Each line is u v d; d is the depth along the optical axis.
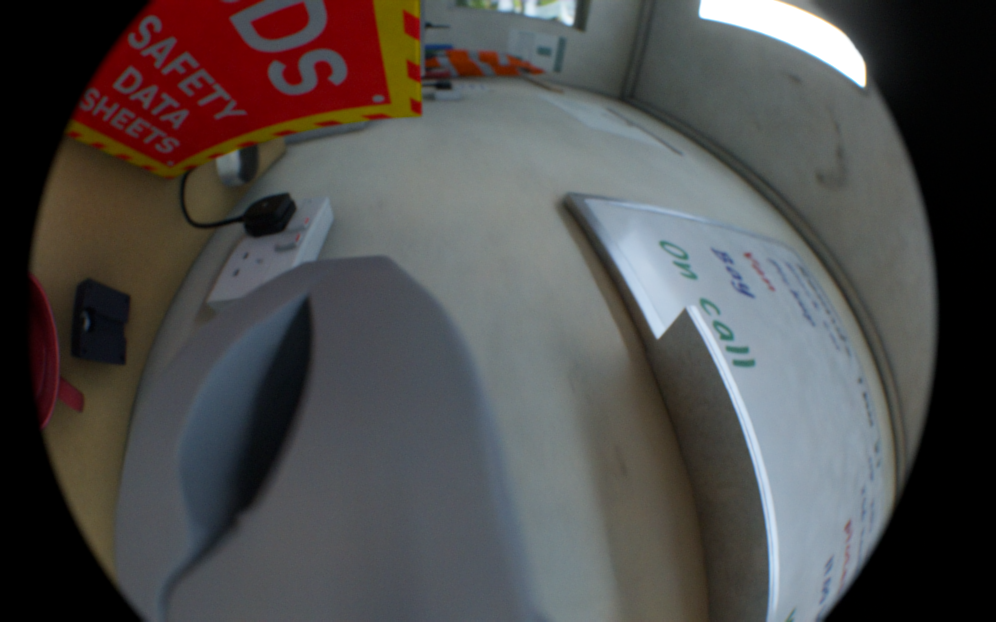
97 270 0.072
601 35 1.296
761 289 0.288
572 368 0.202
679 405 0.170
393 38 0.109
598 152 0.536
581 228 0.319
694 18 0.715
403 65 0.136
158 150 0.104
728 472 0.114
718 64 0.781
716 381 0.137
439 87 0.736
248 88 0.107
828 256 0.515
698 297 0.251
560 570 0.116
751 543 0.075
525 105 0.798
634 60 1.407
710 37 0.708
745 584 0.061
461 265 0.258
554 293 0.247
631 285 0.240
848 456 0.108
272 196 0.225
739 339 0.220
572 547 0.125
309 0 0.060
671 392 0.180
